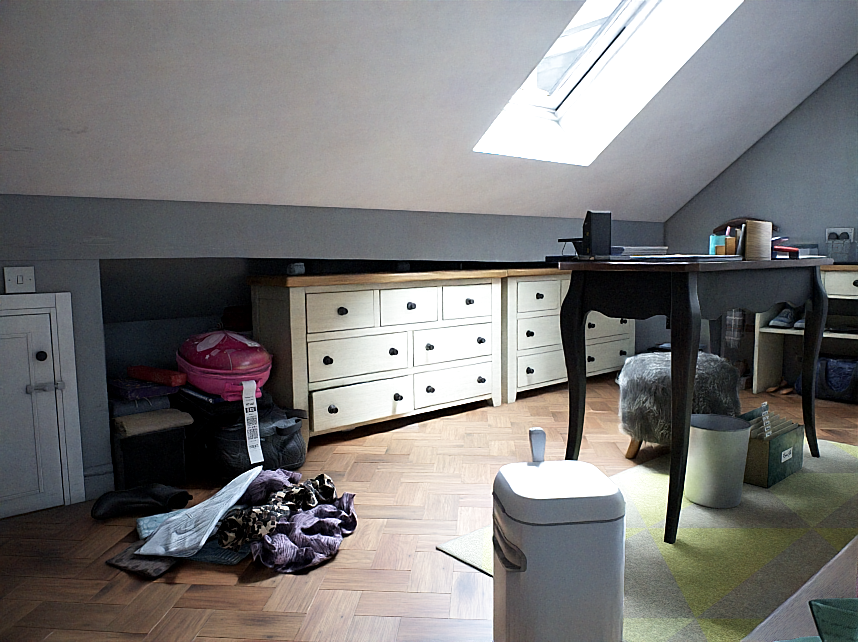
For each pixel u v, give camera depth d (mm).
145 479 2347
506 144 3138
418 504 2218
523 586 1144
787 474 2400
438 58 2355
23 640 1432
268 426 2542
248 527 1803
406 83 2398
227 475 2413
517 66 2571
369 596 1617
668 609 1522
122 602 1595
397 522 2069
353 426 3020
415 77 2390
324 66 2169
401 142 2679
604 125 3394
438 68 2399
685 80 3166
